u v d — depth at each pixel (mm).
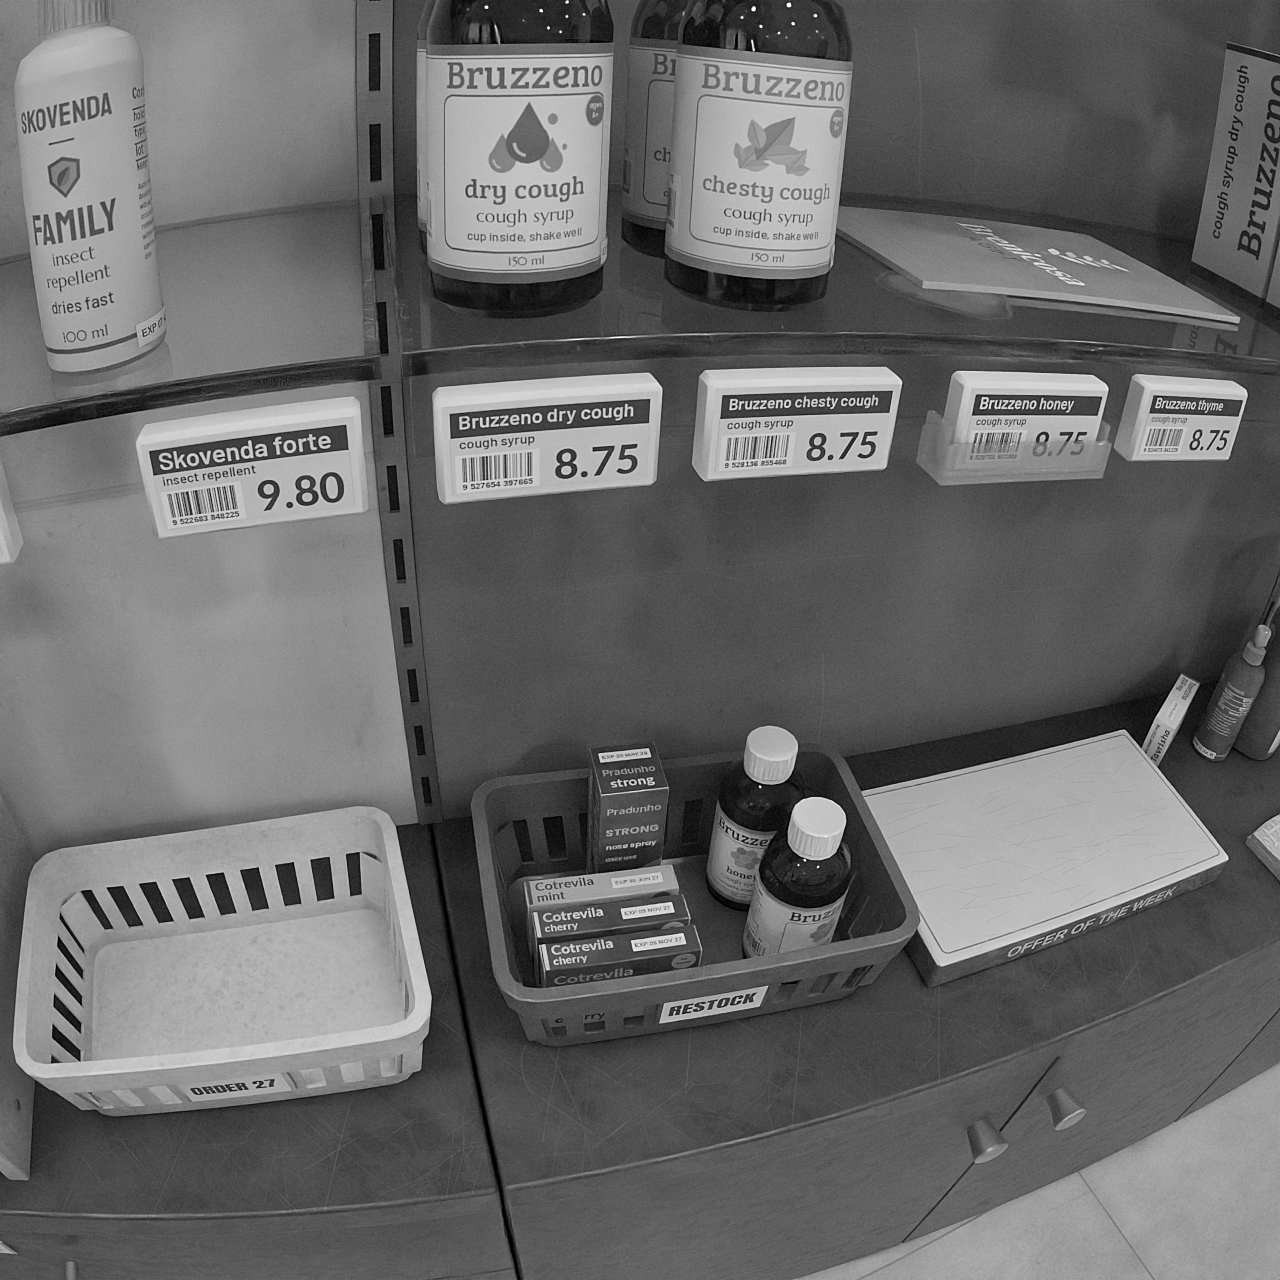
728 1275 811
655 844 624
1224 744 801
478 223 273
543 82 247
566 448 284
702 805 694
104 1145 485
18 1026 455
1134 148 535
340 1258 570
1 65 349
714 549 651
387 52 413
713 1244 719
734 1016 601
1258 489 762
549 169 264
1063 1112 691
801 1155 619
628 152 345
